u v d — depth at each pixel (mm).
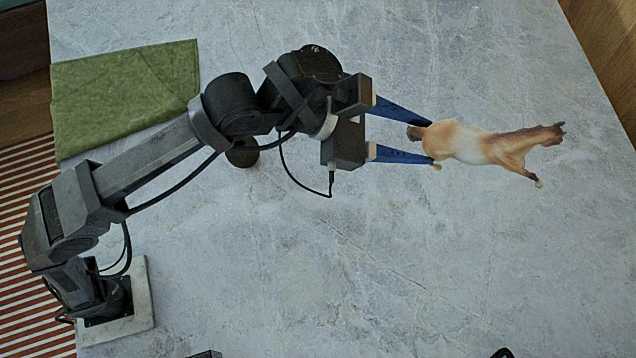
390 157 744
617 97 1354
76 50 1320
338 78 646
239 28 1299
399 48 1239
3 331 1821
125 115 1234
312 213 1121
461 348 1004
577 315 1006
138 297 1078
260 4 1318
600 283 1022
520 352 992
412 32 1251
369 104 655
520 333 1004
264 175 1160
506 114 1159
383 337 1023
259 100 672
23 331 1815
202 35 1301
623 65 1294
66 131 1229
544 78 1180
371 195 1123
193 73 1262
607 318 999
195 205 1151
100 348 1064
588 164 1104
